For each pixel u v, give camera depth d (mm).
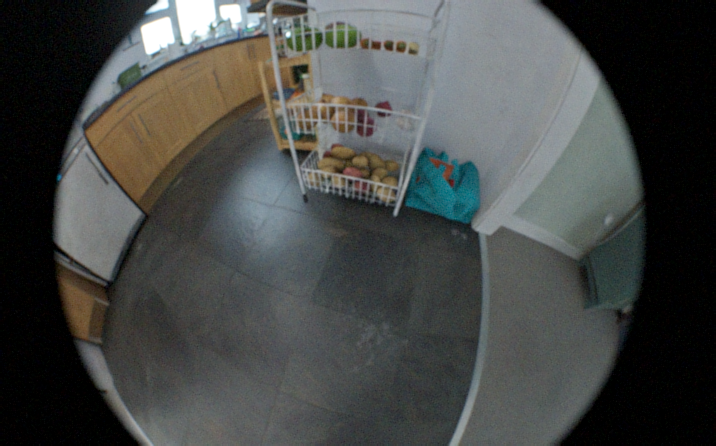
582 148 205
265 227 699
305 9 405
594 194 258
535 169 349
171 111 654
